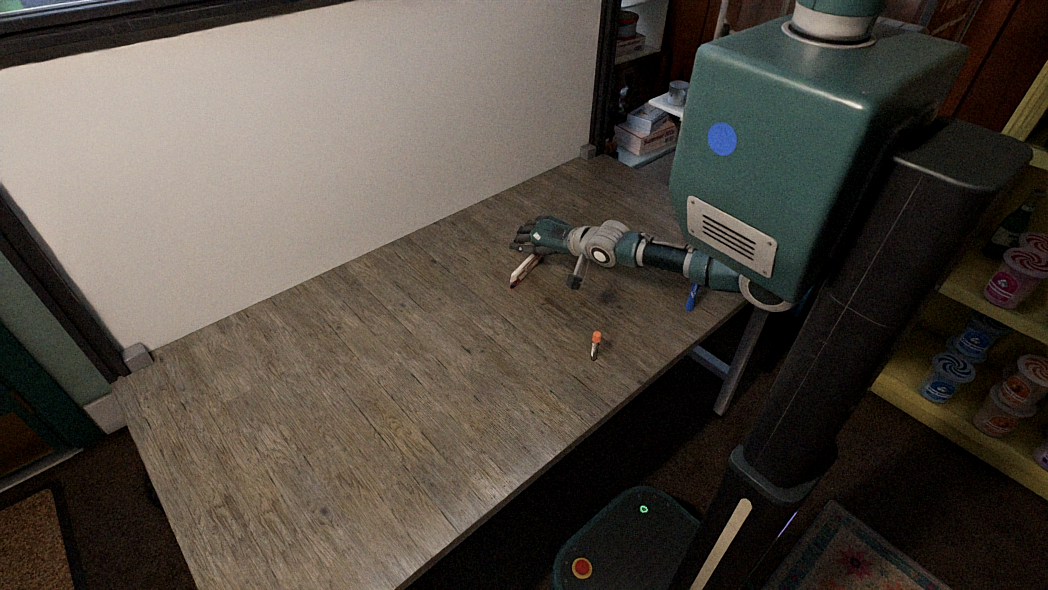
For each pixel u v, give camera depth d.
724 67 0.464
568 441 1.011
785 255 0.504
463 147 1.434
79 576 1.485
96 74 0.852
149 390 1.071
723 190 0.519
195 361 1.127
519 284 1.324
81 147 0.887
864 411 1.949
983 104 1.675
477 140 1.454
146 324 1.108
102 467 1.722
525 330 1.213
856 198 0.500
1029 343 1.852
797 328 2.242
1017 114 1.337
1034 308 1.561
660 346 1.189
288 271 1.269
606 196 1.616
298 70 1.054
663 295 1.308
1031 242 1.557
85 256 0.971
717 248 0.578
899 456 1.820
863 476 1.763
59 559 1.512
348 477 0.949
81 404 1.709
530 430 1.026
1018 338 1.870
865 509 1.682
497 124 1.473
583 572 1.288
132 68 0.879
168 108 0.941
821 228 0.467
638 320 1.245
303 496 0.922
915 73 0.436
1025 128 1.337
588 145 1.767
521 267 1.307
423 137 1.332
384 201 1.351
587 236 1.099
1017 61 1.574
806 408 0.637
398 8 1.124
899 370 1.935
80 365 1.646
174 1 0.839
